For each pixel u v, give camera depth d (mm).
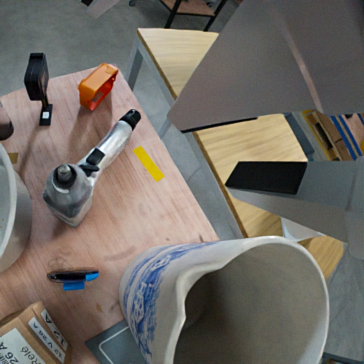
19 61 1161
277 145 510
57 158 295
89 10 169
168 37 484
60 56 1310
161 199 345
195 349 215
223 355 188
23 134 281
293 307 165
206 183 1468
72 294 247
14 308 206
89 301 253
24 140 279
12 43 1168
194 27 2082
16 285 218
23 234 218
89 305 251
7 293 208
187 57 483
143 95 1490
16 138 274
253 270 212
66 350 195
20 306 210
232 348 193
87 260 271
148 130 374
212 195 1457
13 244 192
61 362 154
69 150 307
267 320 188
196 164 1483
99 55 1450
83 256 270
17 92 292
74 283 221
